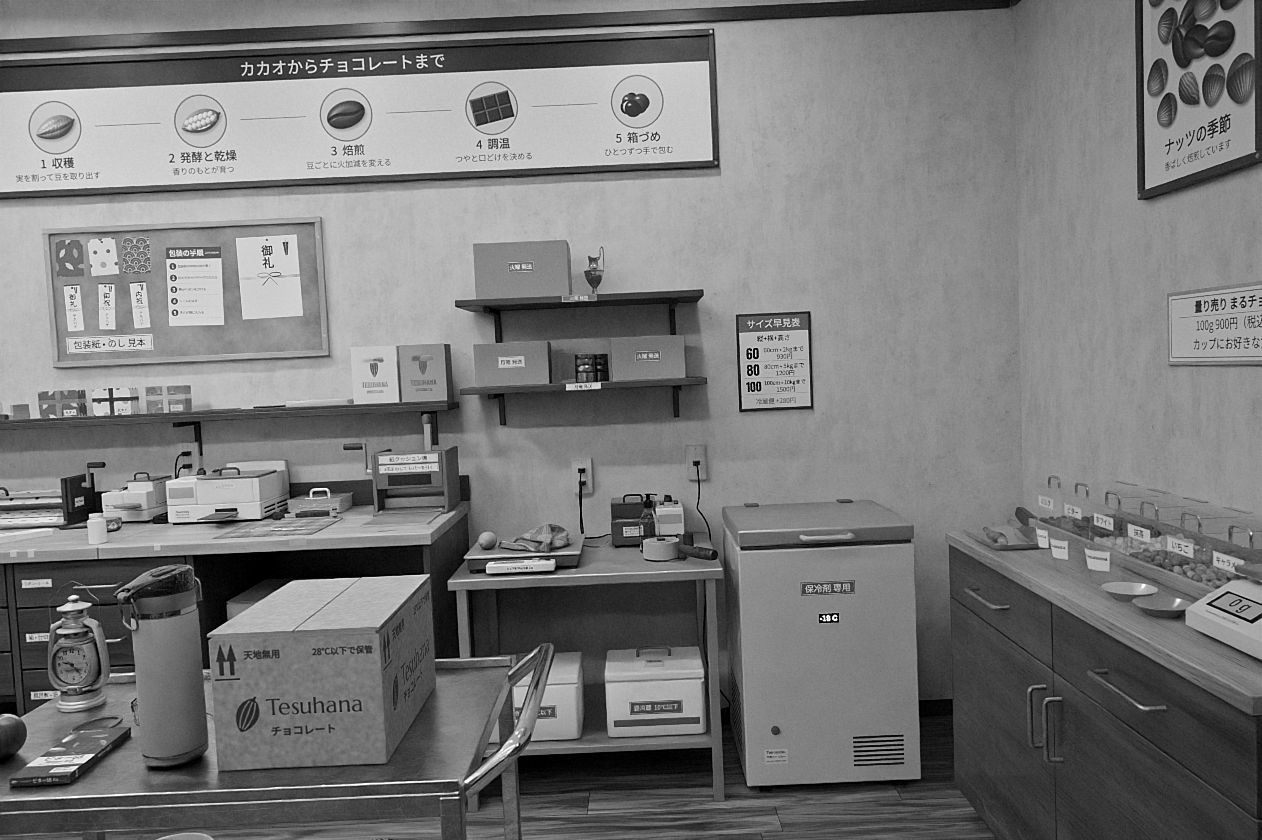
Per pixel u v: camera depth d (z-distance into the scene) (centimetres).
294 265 324.3
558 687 281.3
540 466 329.6
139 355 326.1
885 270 325.8
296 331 325.7
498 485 330.0
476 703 141.5
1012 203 324.5
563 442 329.2
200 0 320.4
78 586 265.9
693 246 325.3
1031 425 320.7
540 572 276.9
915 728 277.9
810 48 321.5
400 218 324.7
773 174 323.9
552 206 324.5
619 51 320.1
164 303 325.1
